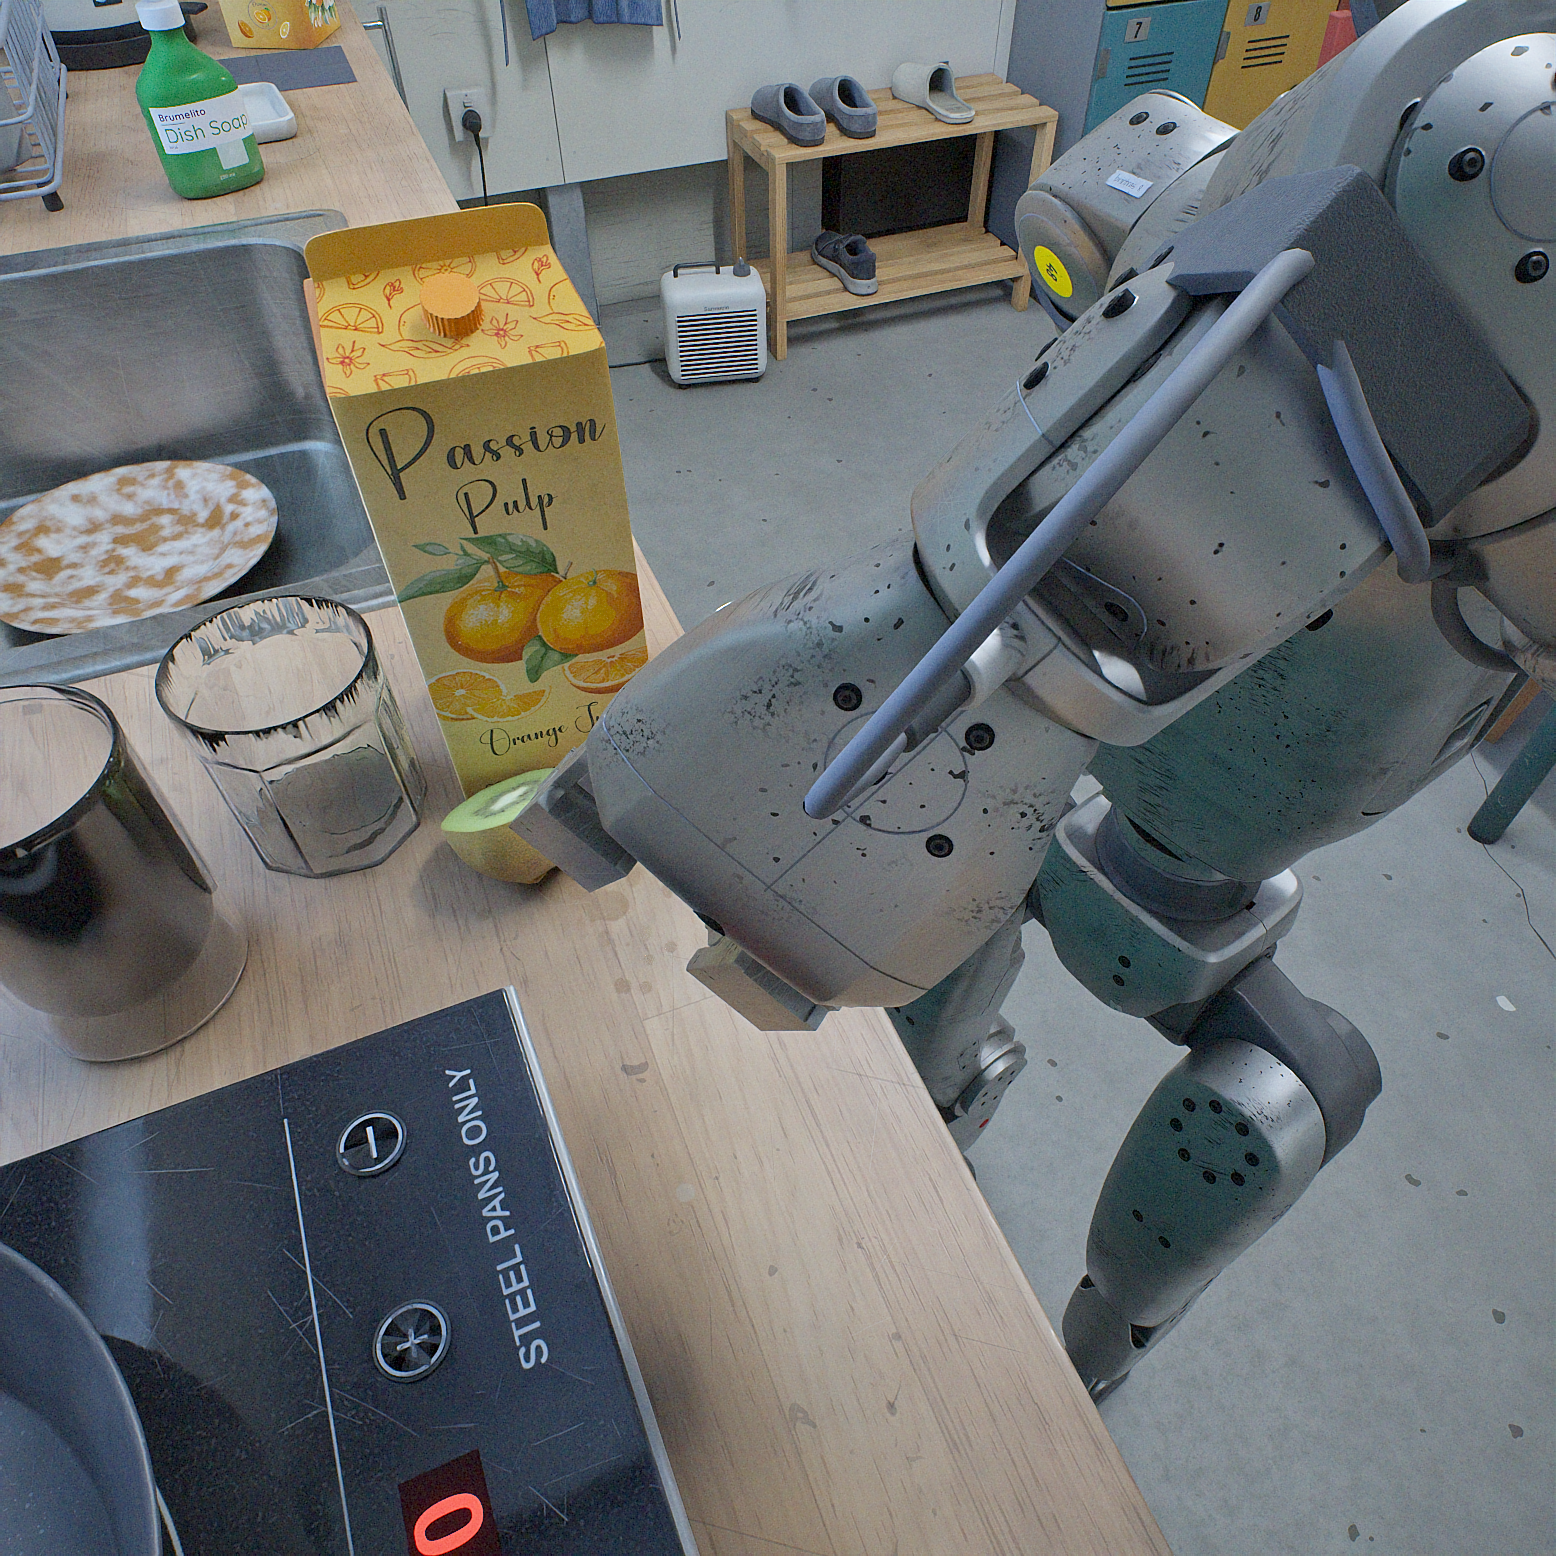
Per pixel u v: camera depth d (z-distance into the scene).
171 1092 0.410
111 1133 0.339
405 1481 0.278
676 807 0.212
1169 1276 0.715
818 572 0.204
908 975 0.223
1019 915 0.766
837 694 0.191
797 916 0.218
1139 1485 1.113
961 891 0.207
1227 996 0.654
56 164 0.933
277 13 1.188
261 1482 0.278
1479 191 0.146
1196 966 0.625
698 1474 0.330
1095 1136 1.353
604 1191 0.386
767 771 0.202
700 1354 0.351
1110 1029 1.449
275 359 0.953
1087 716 0.178
